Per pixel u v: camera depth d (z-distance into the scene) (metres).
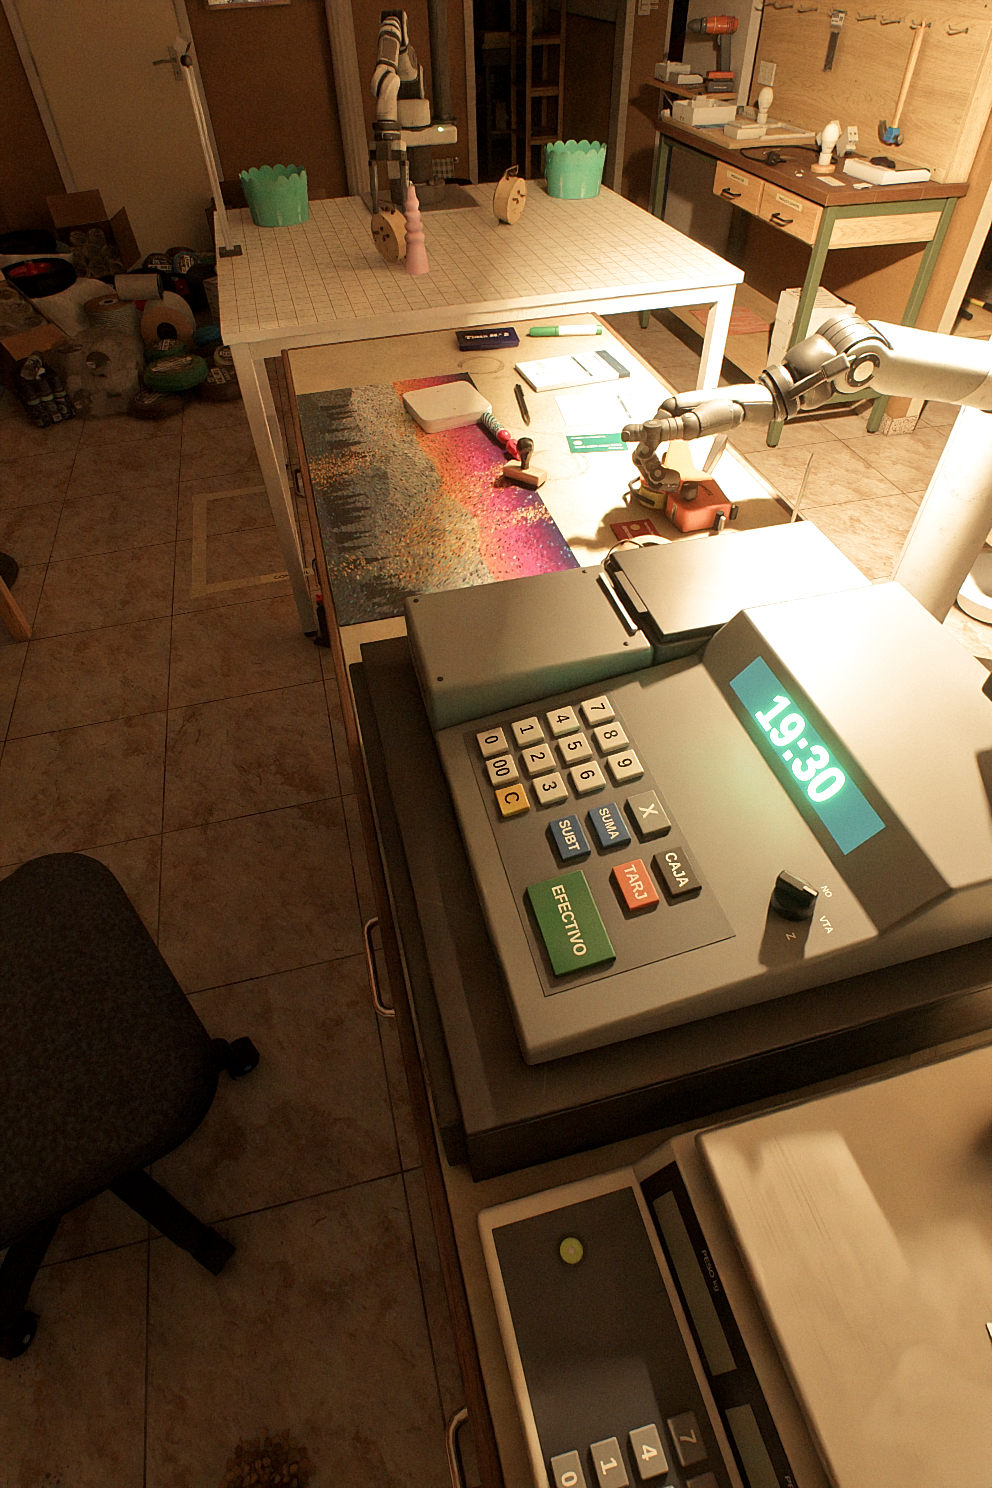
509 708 0.566
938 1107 0.404
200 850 1.777
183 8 3.933
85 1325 1.171
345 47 4.091
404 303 1.729
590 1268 0.411
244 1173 1.316
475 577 0.911
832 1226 0.369
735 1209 0.376
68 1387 1.118
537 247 1.996
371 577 0.916
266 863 1.748
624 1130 0.471
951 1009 0.460
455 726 0.560
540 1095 0.408
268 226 2.201
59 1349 1.150
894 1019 0.442
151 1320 1.174
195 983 1.556
